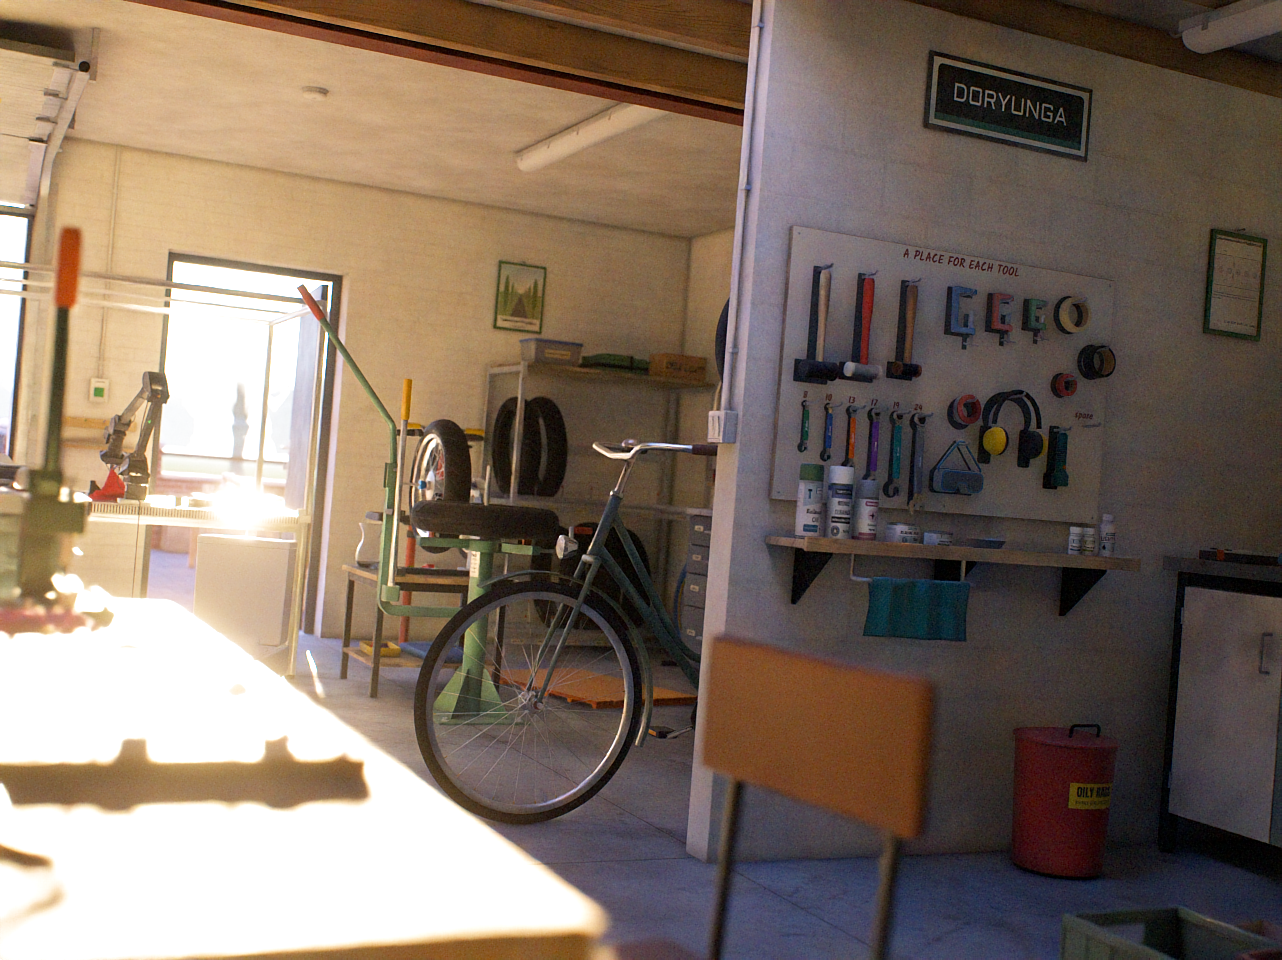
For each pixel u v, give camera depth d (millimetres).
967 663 4262
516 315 8649
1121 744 4522
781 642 3991
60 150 7485
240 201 7962
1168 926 2706
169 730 1103
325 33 4872
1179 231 4572
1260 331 4713
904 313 4112
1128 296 4489
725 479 3973
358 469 8276
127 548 7756
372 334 8292
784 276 3966
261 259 8017
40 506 1925
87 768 996
